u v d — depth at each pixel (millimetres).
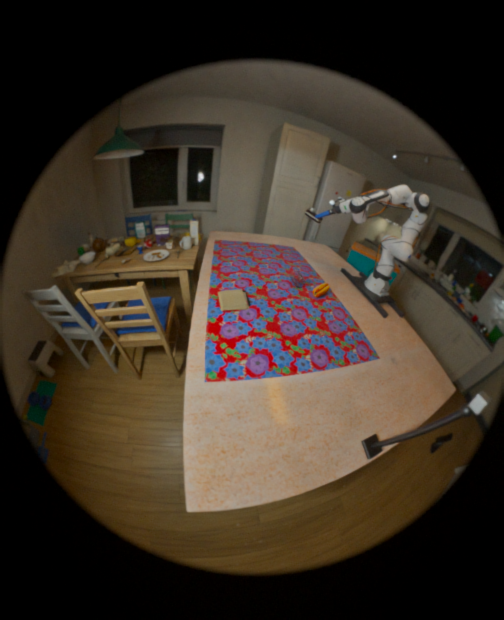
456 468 599
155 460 750
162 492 613
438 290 1564
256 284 840
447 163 750
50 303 1043
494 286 930
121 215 1835
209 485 251
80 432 681
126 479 597
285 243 1455
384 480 740
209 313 637
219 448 318
